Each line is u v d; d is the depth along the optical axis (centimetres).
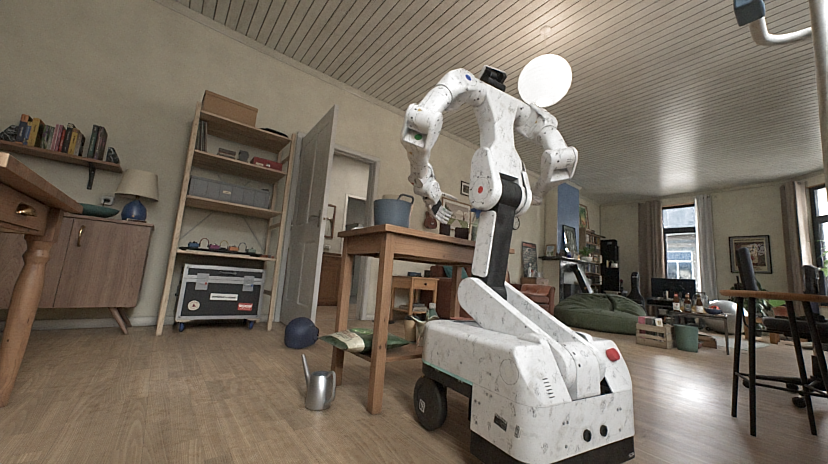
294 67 364.6
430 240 151.1
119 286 231.0
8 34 238.4
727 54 313.5
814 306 205.3
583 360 93.8
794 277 574.9
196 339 232.7
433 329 118.4
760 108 395.9
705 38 295.8
